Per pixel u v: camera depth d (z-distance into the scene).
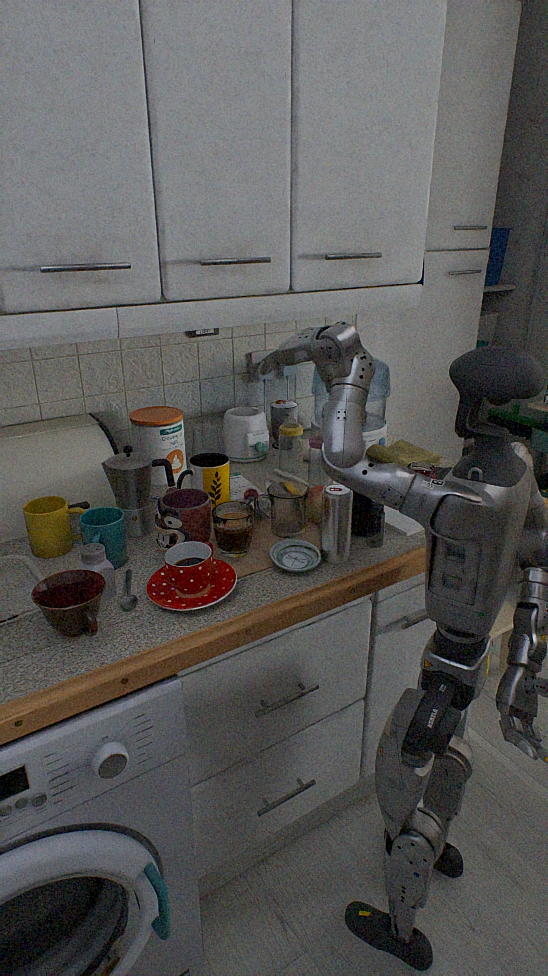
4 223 0.990
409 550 1.194
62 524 1.152
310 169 1.254
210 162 1.137
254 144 1.171
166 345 1.534
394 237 1.431
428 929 1.407
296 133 1.212
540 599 1.106
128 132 1.044
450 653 1.115
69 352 1.409
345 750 1.504
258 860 1.548
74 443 1.328
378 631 1.410
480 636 1.105
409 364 2.180
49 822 0.899
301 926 1.412
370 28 1.220
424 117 1.363
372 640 1.413
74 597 0.985
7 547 1.204
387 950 1.358
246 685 1.228
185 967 1.214
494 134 2.029
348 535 1.126
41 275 1.046
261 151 1.184
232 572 1.069
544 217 2.569
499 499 0.923
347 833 1.623
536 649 1.072
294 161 1.231
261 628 1.010
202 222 1.168
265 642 1.225
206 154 1.128
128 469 1.175
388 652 1.461
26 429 1.354
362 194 1.343
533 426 2.529
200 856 1.335
